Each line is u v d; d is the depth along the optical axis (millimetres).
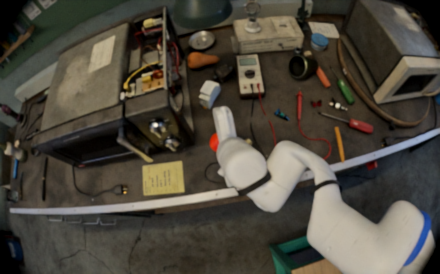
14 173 764
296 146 380
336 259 236
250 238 1419
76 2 585
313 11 882
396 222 203
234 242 1422
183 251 1433
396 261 168
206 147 715
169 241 1467
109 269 1412
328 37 825
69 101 523
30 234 1558
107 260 1441
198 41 863
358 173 1464
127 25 603
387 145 625
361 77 691
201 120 749
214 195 661
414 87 568
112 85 515
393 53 473
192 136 674
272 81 771
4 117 1045
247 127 723
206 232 1466
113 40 582
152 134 569
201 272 1366
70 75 561
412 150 1397
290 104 733
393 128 617
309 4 780
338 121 693
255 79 736
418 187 1313
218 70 777
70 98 527
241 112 743
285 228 1412
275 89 759
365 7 518
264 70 791
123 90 531
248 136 712
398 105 635
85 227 1552
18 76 797
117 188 682
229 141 459
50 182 741
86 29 752
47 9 539
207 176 684
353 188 1433
